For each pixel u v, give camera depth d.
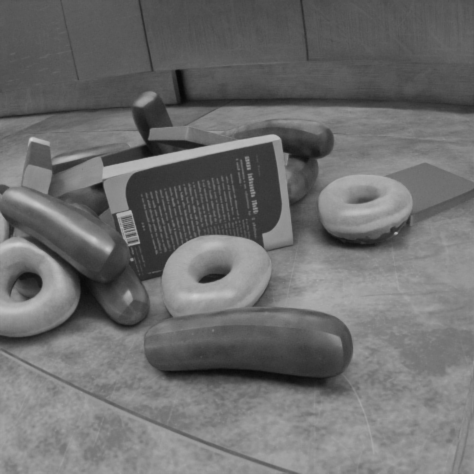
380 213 0.429
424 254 0.425
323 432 0.273
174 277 0.382
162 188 0.417
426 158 0.631
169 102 1.168
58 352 0.373
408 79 0.892
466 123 0.753
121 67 1.095
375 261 0.428
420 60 0.767
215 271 0.423
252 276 0.373
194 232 0.442
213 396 0.312
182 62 1.006
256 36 0.894
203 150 0.424
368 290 0.392
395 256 0.430
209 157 0.415
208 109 1.053
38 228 0.381
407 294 0.378
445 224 0.467
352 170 0.625
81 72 1.164
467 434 0.250
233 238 0.415
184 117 1.018
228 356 0.310
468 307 0.350
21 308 0.374
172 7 0.944
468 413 0.266
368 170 0.618
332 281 0.411
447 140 0.687
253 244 0.403
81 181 0.575
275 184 0.441
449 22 0.706
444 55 0.741
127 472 0.263
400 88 0.910
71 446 0.284
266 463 0.259
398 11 0.740
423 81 0.878
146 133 0.599
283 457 0.261
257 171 0.431
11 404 0.322
